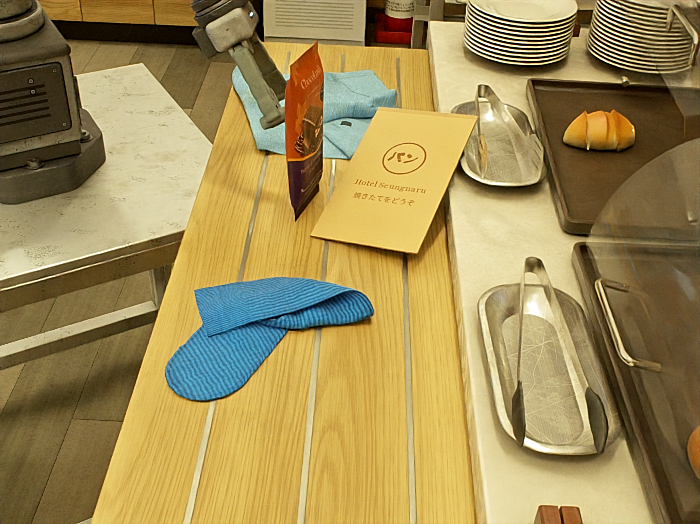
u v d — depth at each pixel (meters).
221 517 0.678
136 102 1.461
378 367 0.821
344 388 0.797
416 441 0.749
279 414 0.768
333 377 0.808
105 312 2.079
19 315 2.058
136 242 1.139
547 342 0.782
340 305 0.872
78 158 1.221
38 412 1.813
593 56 1.317
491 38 1.243
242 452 0.731
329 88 1.266
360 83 1.311
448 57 1.291
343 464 0.725
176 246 1.177
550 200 0.979
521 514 0.631
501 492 0.646
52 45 1.117
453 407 0.783
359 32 3.321
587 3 1.613
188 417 0.761
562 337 0.755
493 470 0.663
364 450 0.738
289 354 0.831
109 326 1.844
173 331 0.851
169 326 0.857
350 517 0.683
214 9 0.957
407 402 0.784
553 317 0.807
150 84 1.518
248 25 0.955
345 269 0.943
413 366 0.824
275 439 0.744
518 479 0.657
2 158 1.169
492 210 0.958
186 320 0.865
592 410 0.678
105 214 1.187
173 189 1.245
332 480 0.711
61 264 1.098
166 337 0.843
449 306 0.899
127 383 1.892
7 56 1.091
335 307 0.870
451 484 0.713
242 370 0.805
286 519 0.679
